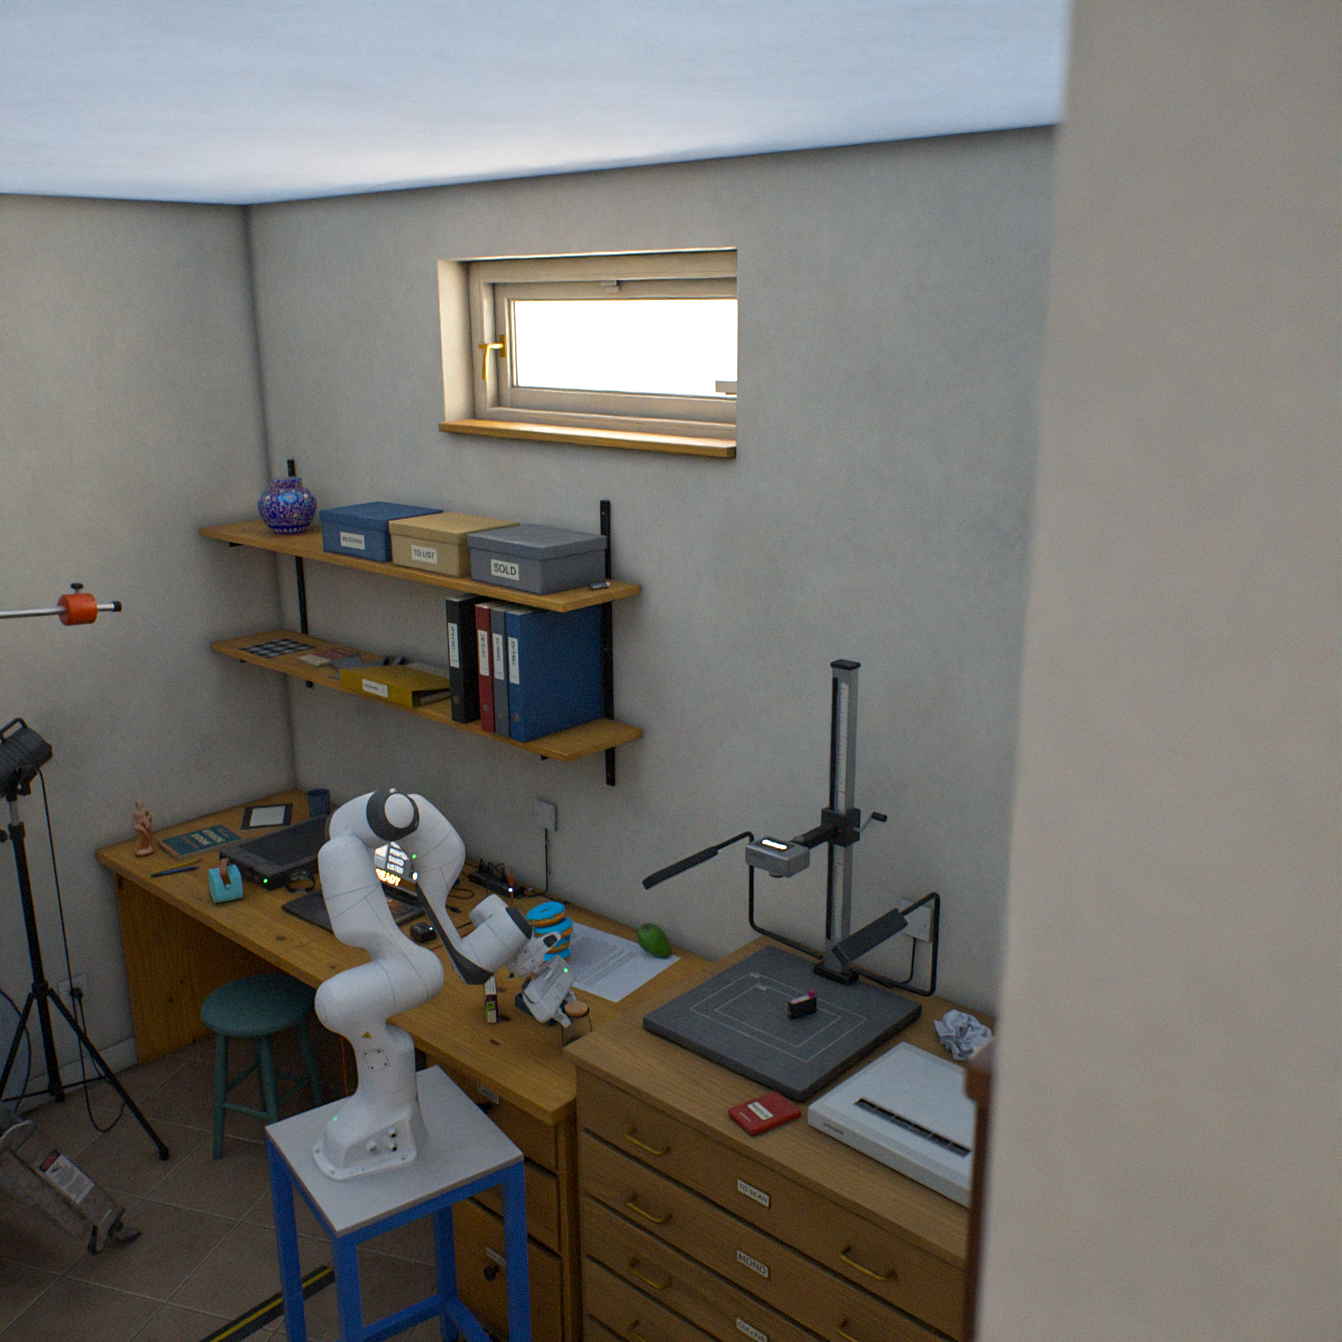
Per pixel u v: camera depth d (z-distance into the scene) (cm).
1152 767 47.0
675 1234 254.8
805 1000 268.0
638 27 142.7
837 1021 266.8
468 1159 256.7
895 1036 266.8
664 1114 249.6
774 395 279.3
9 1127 298.7
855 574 274.7
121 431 381.0
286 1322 279.3
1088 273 44.9
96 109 198.9
